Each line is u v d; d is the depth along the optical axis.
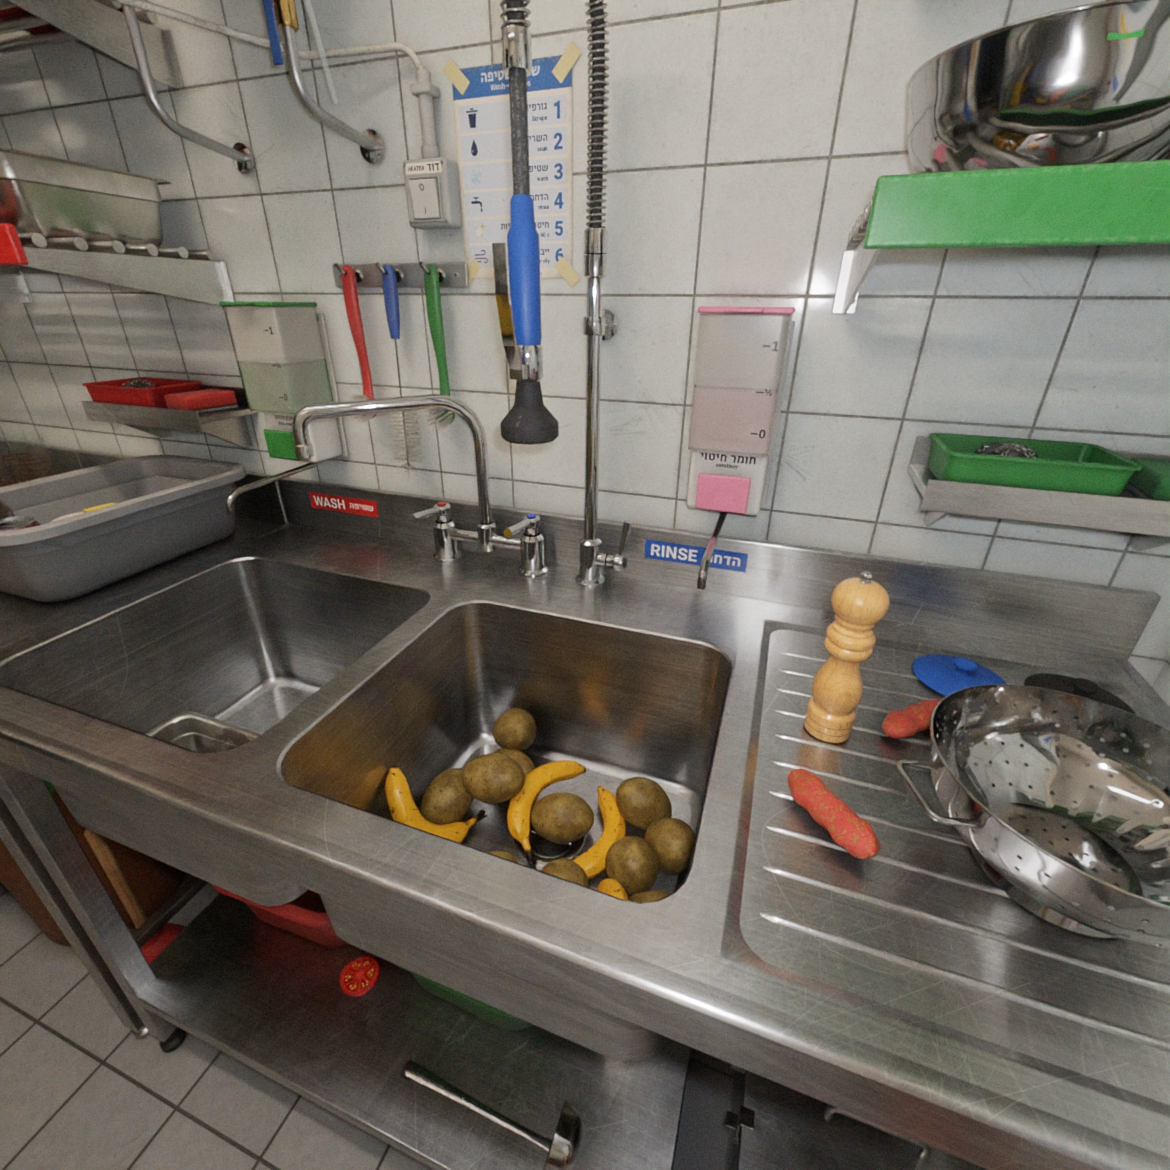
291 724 0.642
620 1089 0.898
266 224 0.963
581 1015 0.562
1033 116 0.421
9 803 0.800
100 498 1.135
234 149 0.905
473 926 0.443
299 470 1.065
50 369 1.306
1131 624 0.754
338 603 1.033
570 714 0.945
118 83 0.948
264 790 0.555
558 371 0.895
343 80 0.824
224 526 1.143
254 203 0.954
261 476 1.197
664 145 0.724
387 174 0.859
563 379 0.898
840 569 0.856
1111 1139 0.327
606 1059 0.933
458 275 0.877
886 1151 0.759
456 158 0.815
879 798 0.561
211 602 1.022
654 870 0.716
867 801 0.558
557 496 0.989
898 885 0.477
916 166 0.527
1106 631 0.768
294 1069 0.917
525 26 0.500
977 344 0.699
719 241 0.747
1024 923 0.449
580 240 0.804
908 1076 0.352
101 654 0.862
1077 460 0.703
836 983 0.408
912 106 0.503
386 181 0.863
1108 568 0.750
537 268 0.571
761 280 0.749
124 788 0.564
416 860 0.487
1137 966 0.420
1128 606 0.746
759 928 0.443
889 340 0.728
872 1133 0.775
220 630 1.047
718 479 0.775
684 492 0.907
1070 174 0.385
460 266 0.870
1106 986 0.407
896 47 0.615
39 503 1.047
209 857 0.713
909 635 0.827
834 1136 0.772
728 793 0.557
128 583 0.977
